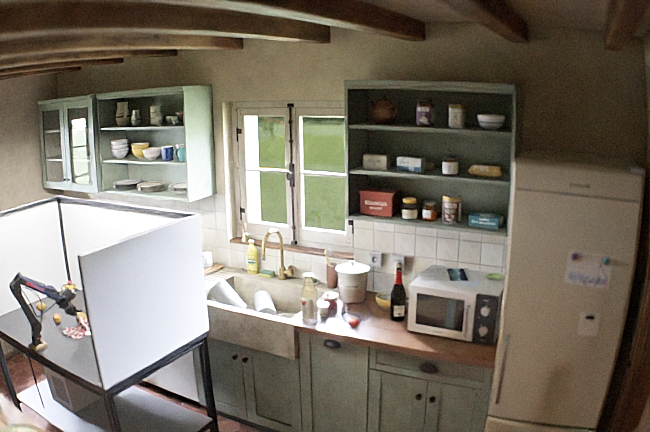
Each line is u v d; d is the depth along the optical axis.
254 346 3.111
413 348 2.636
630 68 2.363
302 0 1.701
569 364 2.238
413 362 2.707
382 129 2.816
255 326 3.066
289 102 3.452
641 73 2.337
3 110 3.886
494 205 2.889
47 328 2.955
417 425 2.773
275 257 3.655
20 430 1.760
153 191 3.799
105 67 4.043
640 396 2.052
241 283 3.669
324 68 3.187
